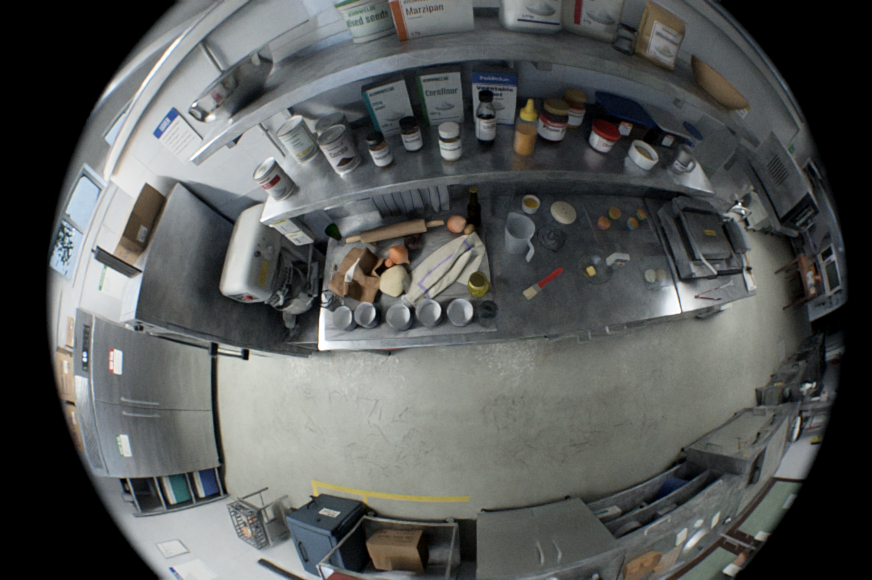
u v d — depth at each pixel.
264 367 1.963
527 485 1.479
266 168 0.540
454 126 0.514
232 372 1.985
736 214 1.850
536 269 1.016
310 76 0.295
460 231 1.040
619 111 0.505
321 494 1.523
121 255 0.418
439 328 0.968
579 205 1.086
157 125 0.287
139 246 0.470
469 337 0.968
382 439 1.698
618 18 0.196
